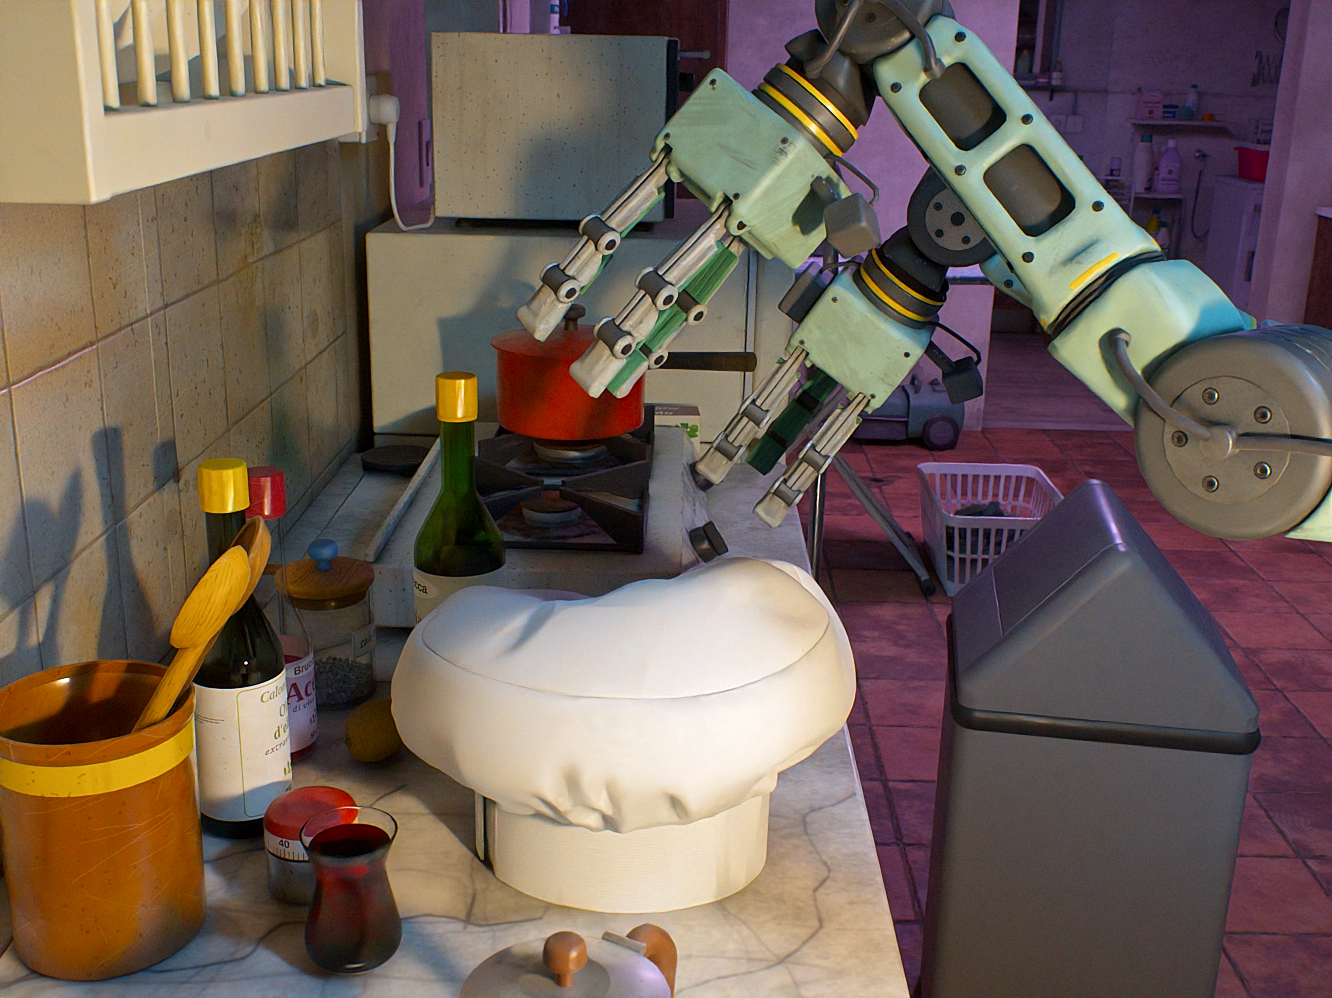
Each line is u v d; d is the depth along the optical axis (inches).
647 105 75.91
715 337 77.28
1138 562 69.37
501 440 64.57
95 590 44.31
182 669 33.03
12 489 38.62
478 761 34.18
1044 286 28.84
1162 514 184.75
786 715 34.39
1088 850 73.73
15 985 34.15
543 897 37.91
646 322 31.59
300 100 31.76
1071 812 73.29
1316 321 212.37
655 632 34.49
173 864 34.67
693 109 31.88
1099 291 28.26
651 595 35.63
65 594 42.14
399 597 53.50
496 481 60.48
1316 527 25.78
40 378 40.13
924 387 215.31
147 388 48.19
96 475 44.16
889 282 38.71
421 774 44.36
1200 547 172.75
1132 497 191.58
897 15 30.36
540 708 33.53
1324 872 104.28
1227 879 73.08
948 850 75.46
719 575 36.15
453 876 38.99
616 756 33.11
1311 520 25.79
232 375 57.27
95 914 33.72
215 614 32.04
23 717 35.61
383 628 55.27
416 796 43.07
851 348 39.16
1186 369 26.82
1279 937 96.47
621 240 75.92
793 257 33.27
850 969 35.42
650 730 33.11
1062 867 74.25
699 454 79.22
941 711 128.37
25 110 20.12
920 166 212.39
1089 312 28.32
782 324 77.00
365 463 74.76
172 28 25.06
